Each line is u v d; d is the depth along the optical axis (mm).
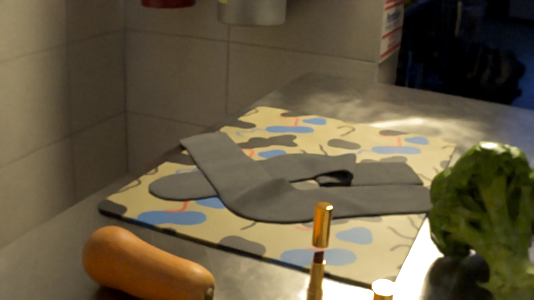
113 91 1943
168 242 652
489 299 572
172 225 678
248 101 1828
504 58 3105
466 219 583
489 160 563
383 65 1702
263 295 569
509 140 1031
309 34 1684
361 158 901
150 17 1876
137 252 534
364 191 783
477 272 620
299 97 1201
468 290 587
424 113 1150
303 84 1296
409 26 3673
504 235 553
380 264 623
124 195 741
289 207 730
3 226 1573
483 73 3156
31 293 539
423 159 910
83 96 1806
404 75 3784
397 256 639
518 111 1209
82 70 1777
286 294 573
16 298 528
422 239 686
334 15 1637
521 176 567
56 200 1774
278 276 602
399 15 1769
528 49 6908
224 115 1877
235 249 640
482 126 1097
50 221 674
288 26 1701
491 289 542
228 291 572
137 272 522
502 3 9114
